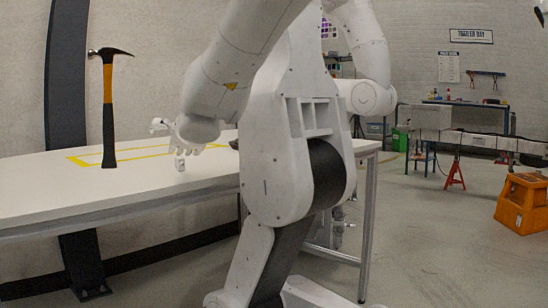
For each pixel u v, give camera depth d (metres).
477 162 4.967
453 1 5.601
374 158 1.461
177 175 0.861
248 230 0.779
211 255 2.129
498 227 2.353
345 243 2.304
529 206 2.097
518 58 4.938
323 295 1.002
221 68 0.482
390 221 2.682
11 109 1.289
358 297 1.576
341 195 0.739
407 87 6.517
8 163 0.971
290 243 0.783
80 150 1.255
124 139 1.799
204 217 2.259
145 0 1.776
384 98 0.813
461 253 2.010
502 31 5.058
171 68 1.971
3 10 1.128
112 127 0.923
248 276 0.800
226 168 0.946
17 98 1.309
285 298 0.916
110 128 0.918
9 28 1.191
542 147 2.776
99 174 0.857
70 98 1.428
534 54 4.677
